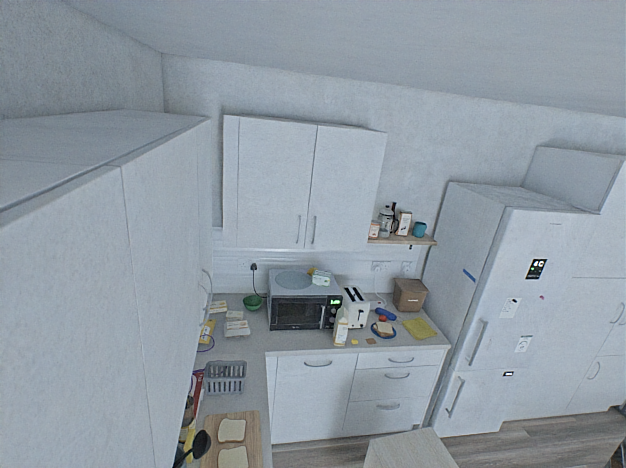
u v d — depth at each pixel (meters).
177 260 0.719
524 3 0.467
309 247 1.944
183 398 0.856
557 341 2.270
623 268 2.095
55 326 0.256
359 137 1.734
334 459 2.207
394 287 2.402
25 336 0.221
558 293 1.993
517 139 2.256
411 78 1.518
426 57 0.961
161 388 0.611
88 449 0.320
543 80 1.124
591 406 2.684
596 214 1.803
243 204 1.767
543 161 2.241
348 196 1.858
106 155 0.414
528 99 1.848
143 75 1.428
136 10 0.802
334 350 1.907
